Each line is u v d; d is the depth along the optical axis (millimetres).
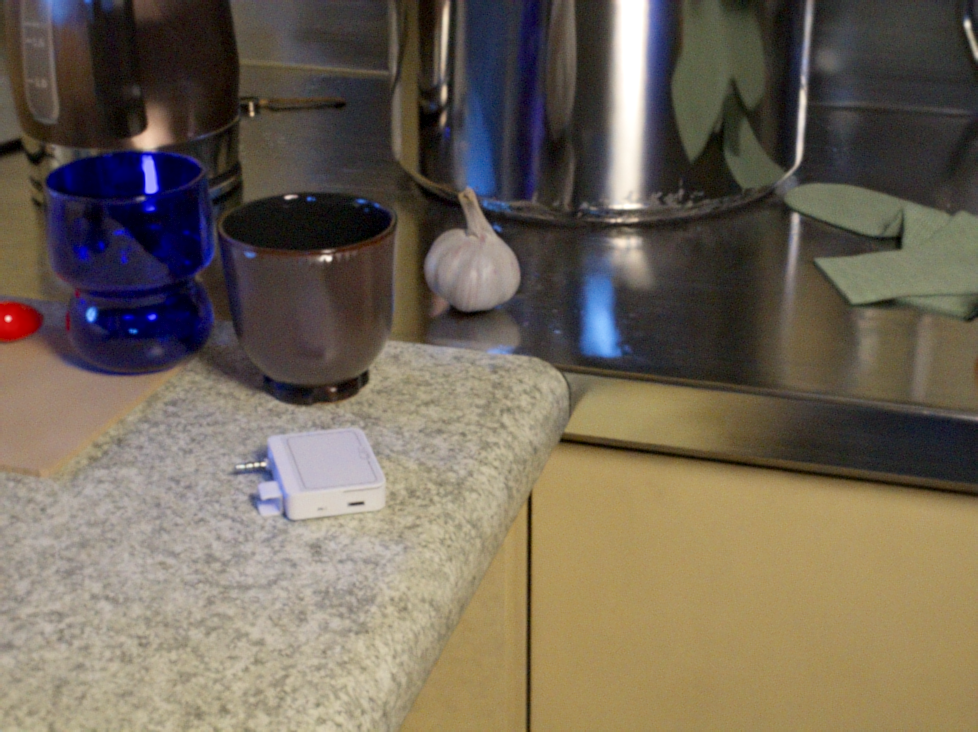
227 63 1090
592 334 897
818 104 1329
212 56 1072
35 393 799
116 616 623
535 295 950
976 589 849
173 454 747
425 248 1025
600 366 845
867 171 1166
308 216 818
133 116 1017
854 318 915
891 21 1287
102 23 968
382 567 655
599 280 972
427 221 1072
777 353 871
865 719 904
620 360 852
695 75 1010
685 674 927
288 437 731
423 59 1060
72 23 1025
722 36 1007
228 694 577
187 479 725
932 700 886
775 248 1020
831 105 1326
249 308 762
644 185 1033
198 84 1066
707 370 840
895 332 896
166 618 622
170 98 1055
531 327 906
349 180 1154
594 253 1014
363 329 770
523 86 1015
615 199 1035
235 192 1131
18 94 1073
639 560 904
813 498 855
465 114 1045
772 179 1085
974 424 790
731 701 926
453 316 922
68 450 743
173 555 665
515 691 972
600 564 913
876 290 940
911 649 876
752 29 1018
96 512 698
